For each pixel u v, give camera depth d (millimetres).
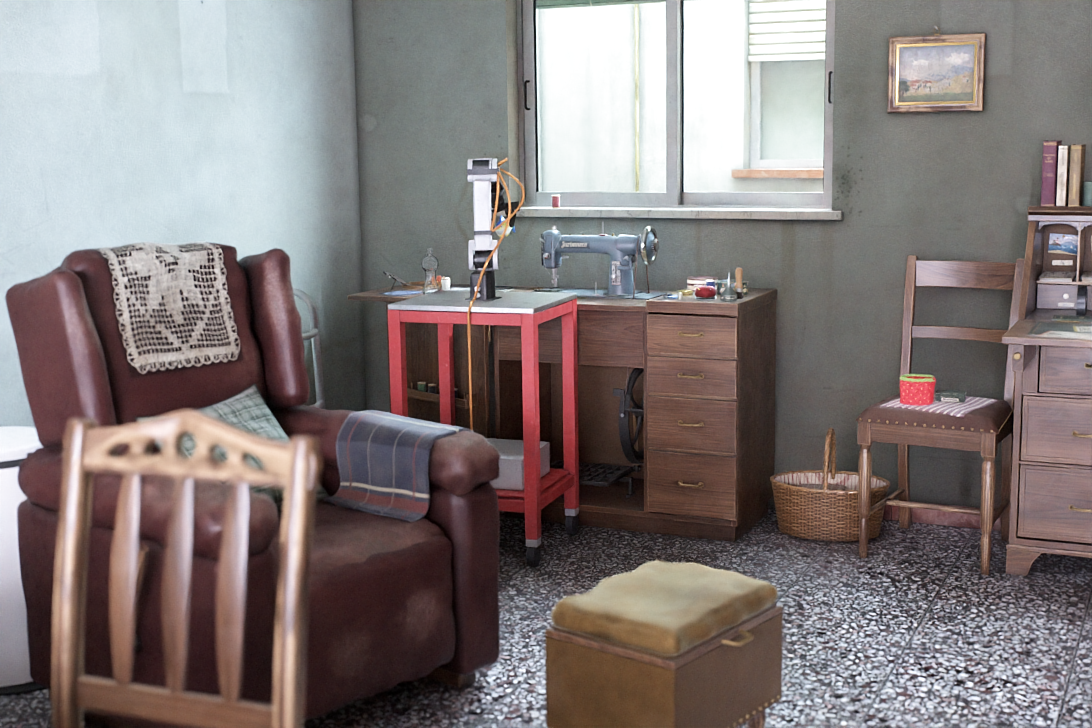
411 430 3366
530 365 4234
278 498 3338
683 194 5098
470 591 3304
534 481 4289
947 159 4564
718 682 2872
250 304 3626
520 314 4222
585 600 2930
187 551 1855
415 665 3169
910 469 4767
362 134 5462
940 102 4540
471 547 3287
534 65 5231
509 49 5176
